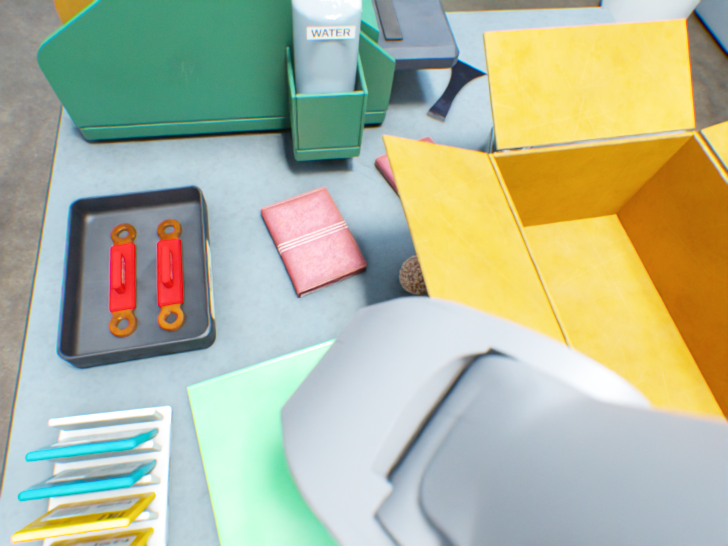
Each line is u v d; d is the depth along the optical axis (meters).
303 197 0.509
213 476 0.379
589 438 0.086
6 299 1.253
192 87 0.487
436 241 0.318
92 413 0.403
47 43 0.422
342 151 0.503
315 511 0.139
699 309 0.451
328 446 0.151
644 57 0.414
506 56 0.393
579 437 0.088
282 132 0.567
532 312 0.323
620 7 1.940
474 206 0.354
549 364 0.131
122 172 0.522
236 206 0.512
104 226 0.484
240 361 0.434
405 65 0.521
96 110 0.493
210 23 0.429
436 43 0.517
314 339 0.449
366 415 0.151
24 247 1.327
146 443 0.362
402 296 0.478
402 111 0.598
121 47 0.436
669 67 0.418
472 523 0.097
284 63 0.478
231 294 0.464
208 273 0.445
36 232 1.352
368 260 0.494
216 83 0.487
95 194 0.506
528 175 0.434
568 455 0.085
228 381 0.415
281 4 0.423
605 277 0.502
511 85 0.394
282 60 0.475
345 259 0.477
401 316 0.173
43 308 0.443
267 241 0.495
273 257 0.487
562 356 0.131
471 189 0.363
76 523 0.312
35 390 0.408
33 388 0.409
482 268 0.324
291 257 0.474
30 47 1.695
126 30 0.423
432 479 0.118
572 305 0.483
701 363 0.457
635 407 0.096
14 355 1.187
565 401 0.107
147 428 0.387
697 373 0.459
